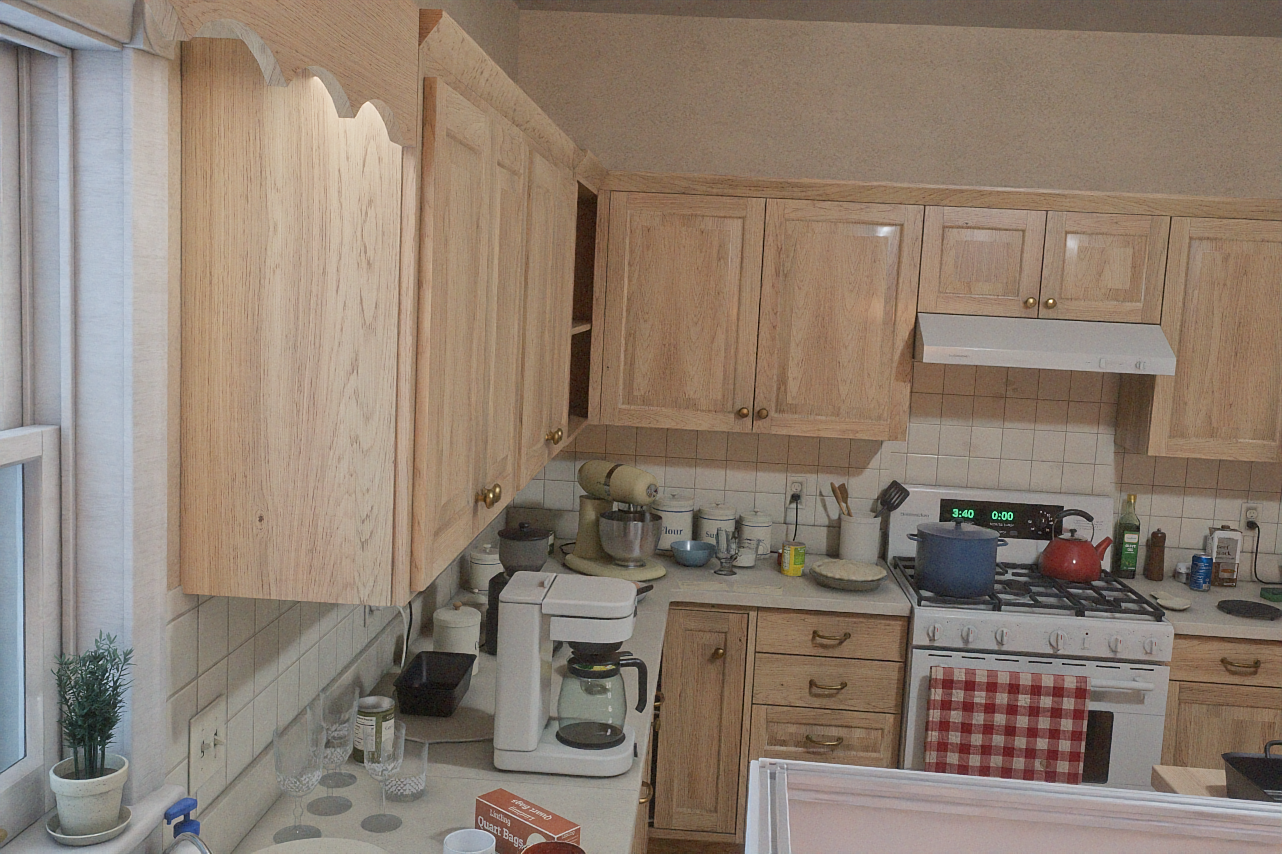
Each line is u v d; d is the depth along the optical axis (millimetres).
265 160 1602
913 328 3819
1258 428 3796
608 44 4094
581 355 4199
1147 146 4033
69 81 1446
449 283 1753
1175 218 3736
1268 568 4149
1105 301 3778
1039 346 3663
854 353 3840
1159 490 4154
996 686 3497
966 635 3544
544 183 2622
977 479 4184
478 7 3432
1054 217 3756
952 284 3800
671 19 4073
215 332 1633
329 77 1248
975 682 3499
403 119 1520
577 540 3887
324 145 1595
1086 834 869
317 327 1624
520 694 2208
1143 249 3760
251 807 1951
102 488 1511
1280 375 3780
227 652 1849
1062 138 4045
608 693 2249
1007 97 4040
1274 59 3980
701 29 4071
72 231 1471
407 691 2477
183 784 1718
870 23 4038
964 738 3518
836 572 3726
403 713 2497
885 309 3820
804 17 4000
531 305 2533
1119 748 3568
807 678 3679
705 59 4081
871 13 3898
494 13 3667
